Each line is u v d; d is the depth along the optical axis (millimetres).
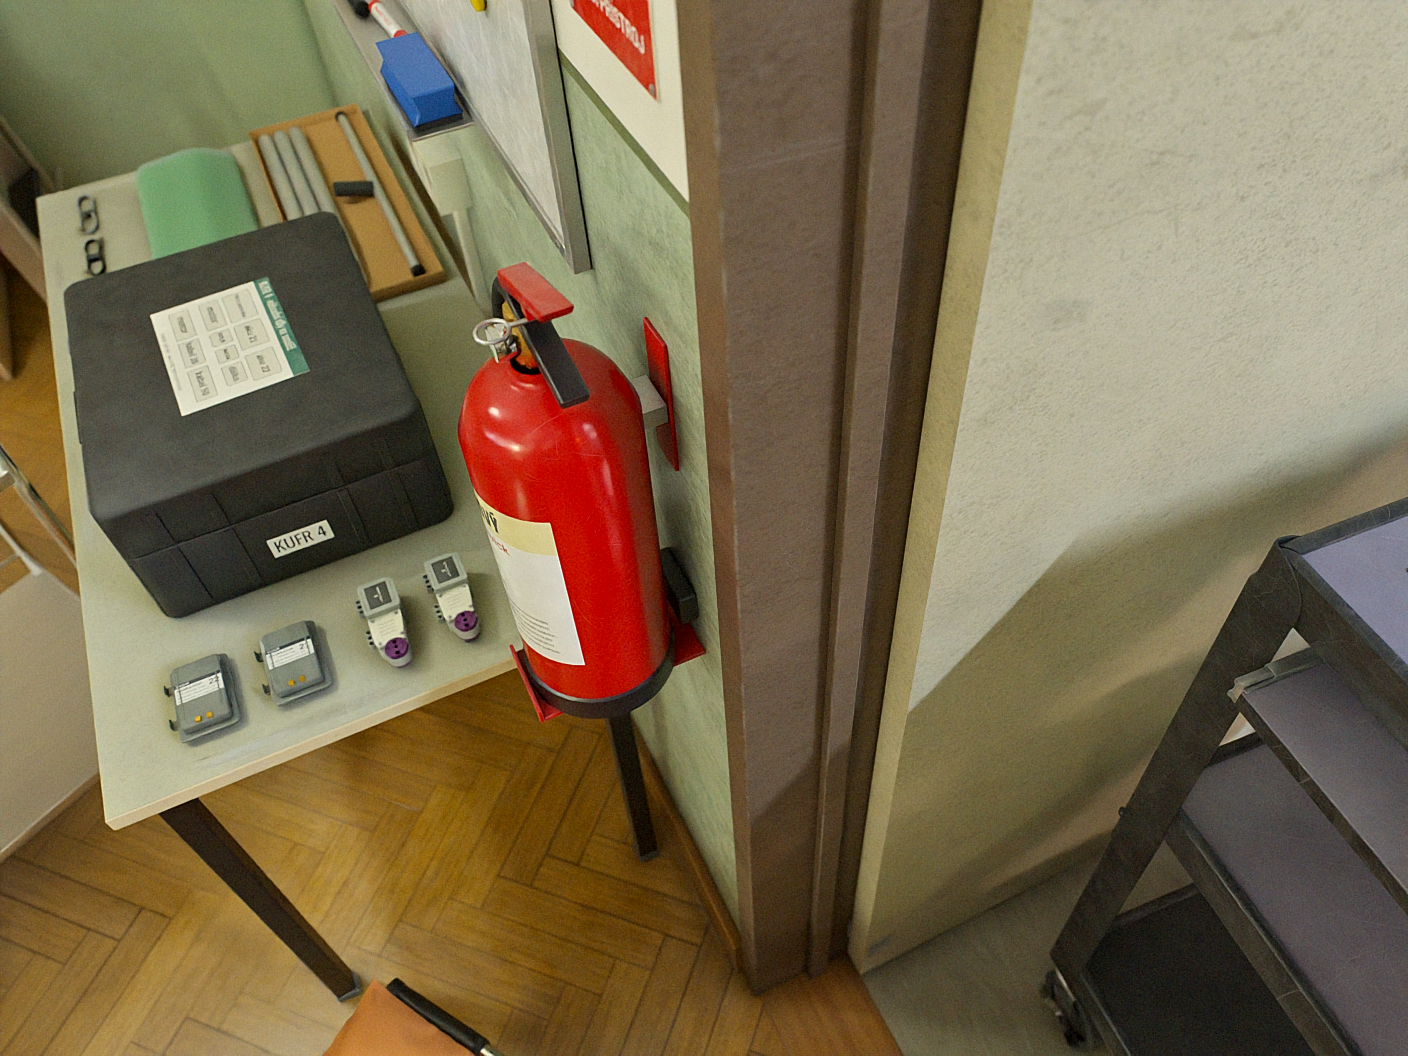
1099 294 735
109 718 1196
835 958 1688
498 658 1220
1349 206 791
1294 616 842
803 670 1010
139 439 1211
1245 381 903
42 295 2624
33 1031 1685
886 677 1095
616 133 755
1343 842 1083
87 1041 1671
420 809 1892
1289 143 710
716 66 542
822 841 1291
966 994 1647
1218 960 1472
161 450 1197
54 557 2317
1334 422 1032
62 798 1739
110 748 1171
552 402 800
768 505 811
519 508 835
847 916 1577
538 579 902
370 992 1376
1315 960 1012
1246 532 1123
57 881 1842
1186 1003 1439
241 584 1281
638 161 732
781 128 584
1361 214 805
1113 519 973
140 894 1820
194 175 1822
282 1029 1667
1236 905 1046
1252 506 1084
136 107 2880
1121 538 1007
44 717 1840
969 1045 1600
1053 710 1238
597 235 906
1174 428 906
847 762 1163
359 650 1237
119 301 1378
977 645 1033
